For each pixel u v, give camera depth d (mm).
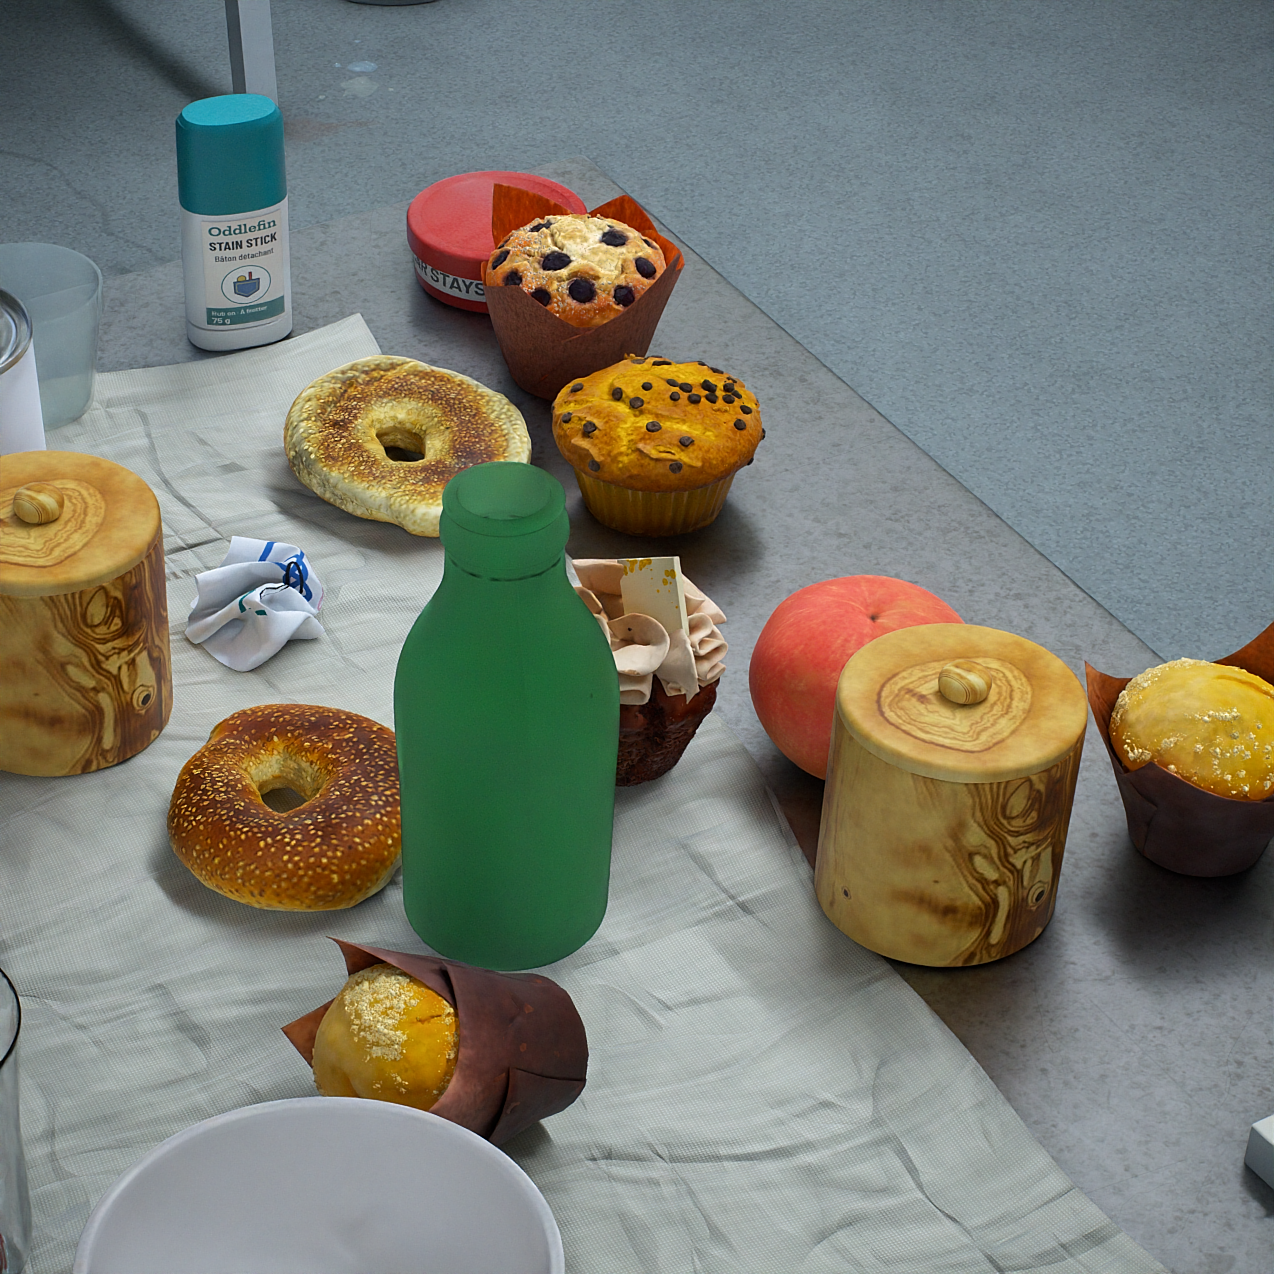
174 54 3486
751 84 3472
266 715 1334
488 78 3467
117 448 1505
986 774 1208
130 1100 1209
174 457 1501
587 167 1697
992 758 1211
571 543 1463
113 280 1608
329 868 1269
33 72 3451
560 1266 1052
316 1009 1196
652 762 1327
